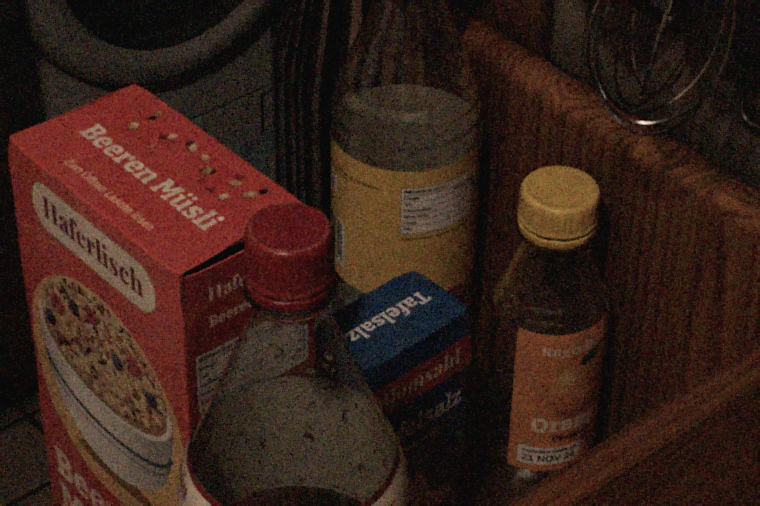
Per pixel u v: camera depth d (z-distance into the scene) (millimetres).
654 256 901
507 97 941
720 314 880
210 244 743
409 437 891
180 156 788
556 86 917
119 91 828
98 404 836
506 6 965
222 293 747
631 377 954
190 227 751
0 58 2169
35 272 831
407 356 857
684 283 892
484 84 951
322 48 1893
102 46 2204
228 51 2409
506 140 956
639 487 758
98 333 805
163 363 768
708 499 807
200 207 761
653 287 911
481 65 947
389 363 850
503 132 955
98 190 769
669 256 892
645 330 929
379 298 880
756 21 846
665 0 865
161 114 814
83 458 877
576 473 732
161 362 769
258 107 2501
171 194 768
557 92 915
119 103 820
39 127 803
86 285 794
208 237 746
